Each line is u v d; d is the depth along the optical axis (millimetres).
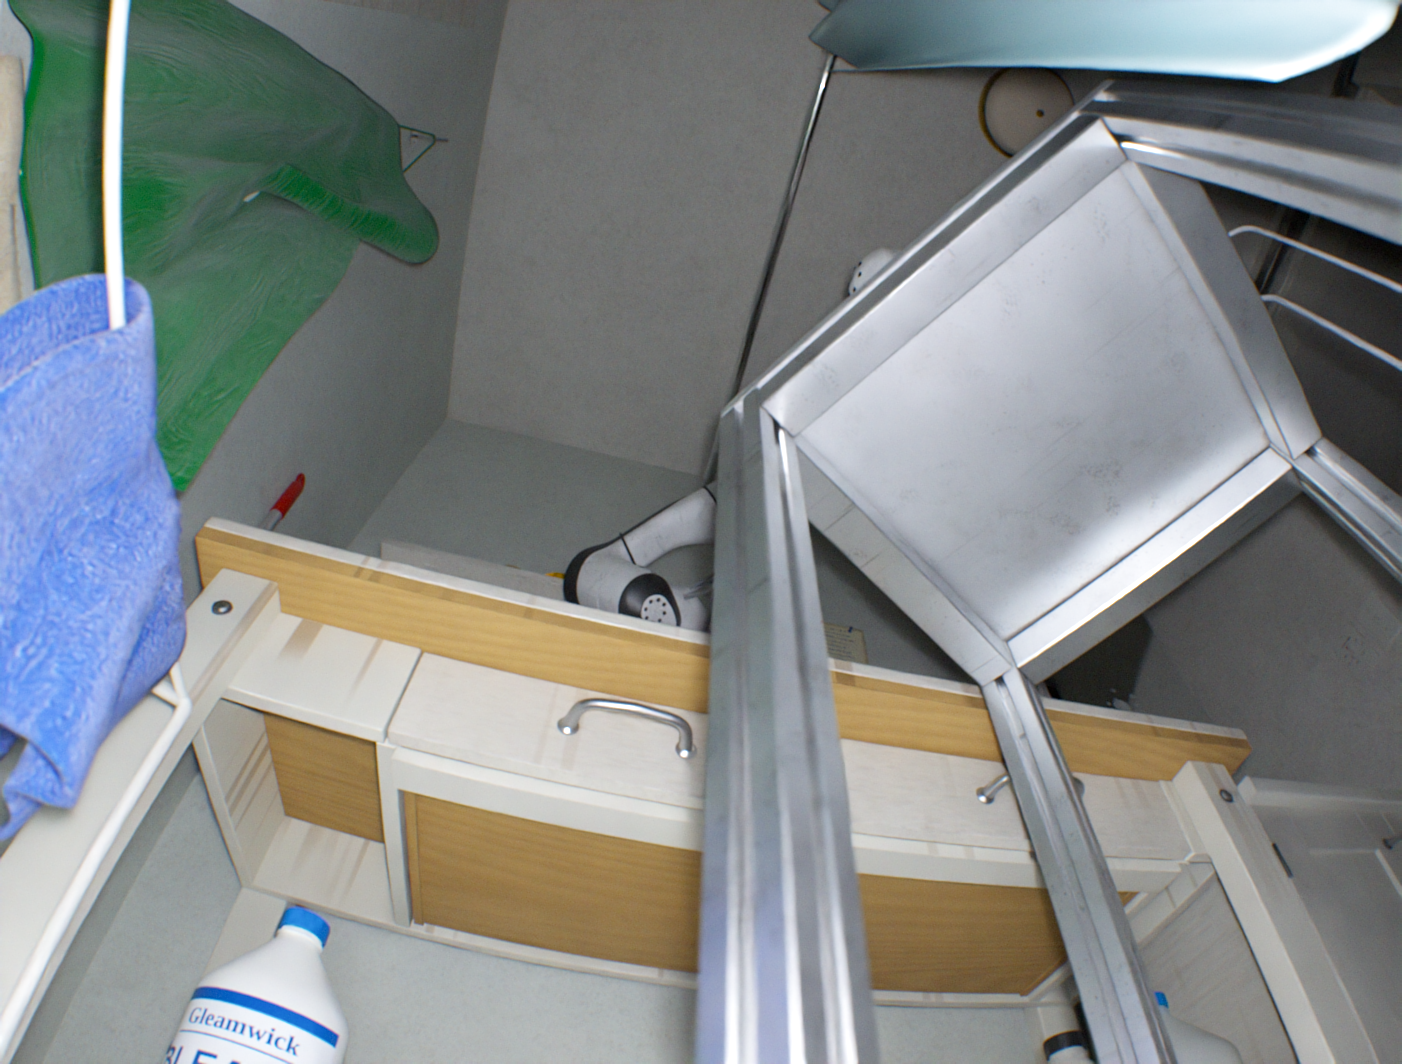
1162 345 547
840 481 592
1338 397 1926
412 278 1447
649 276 1805
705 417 2004
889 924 782
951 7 582
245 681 597
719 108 1594
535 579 1217
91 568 279
